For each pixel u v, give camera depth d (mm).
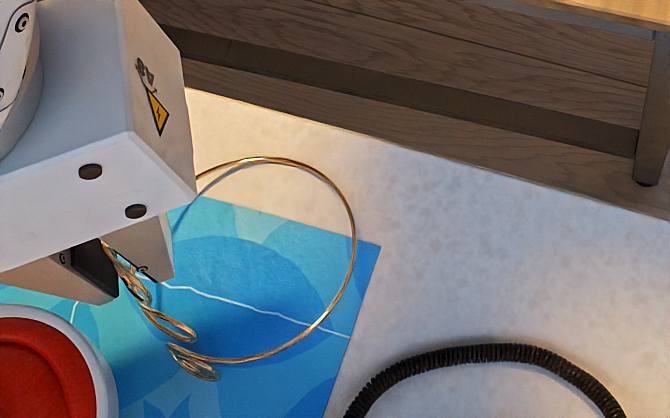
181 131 339
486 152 1022
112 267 408
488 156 1020
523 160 1017
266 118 484
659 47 582
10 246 322
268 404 444
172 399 447
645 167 909
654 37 575
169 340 455
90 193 313
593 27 582
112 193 316
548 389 438
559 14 575
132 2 337
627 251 453
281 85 1059
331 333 451
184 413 445
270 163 477
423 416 438
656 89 665
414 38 1064
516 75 1044
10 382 406
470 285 453
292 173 475
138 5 342
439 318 450
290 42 1073
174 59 358
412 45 1062
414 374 438
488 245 458
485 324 448
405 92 910
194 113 487
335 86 918
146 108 315
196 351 453
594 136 885
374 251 460
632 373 437
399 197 467
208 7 1092
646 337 441
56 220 318
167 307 459
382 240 462
